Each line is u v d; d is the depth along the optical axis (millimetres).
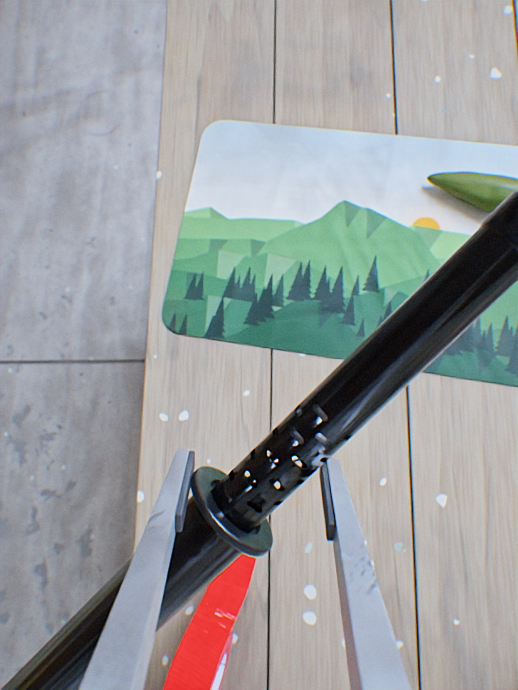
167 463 534
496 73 579
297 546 503
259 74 614
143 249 1471
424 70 590
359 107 590
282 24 625
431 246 545
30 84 1632
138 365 1403
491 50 585
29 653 1285
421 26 602
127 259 1470
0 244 1528
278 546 505
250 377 542
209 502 178
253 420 533
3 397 1430
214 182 590
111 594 190
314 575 496
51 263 1496
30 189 1554
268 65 615
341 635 483
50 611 1299
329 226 563
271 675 483
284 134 592
